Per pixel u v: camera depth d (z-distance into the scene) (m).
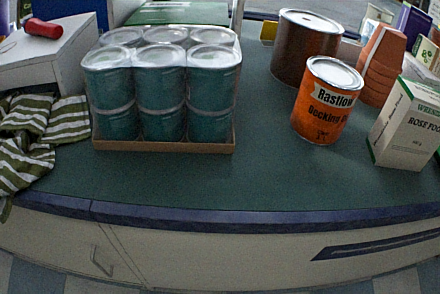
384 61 0.503
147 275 0.628
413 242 0.550
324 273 0.645
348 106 0.406
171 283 0.682
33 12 0.610
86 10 0.640
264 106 0.536
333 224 0.369
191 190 0.385
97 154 0.414
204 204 0.371
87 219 0.361
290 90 0.588
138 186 0.381
